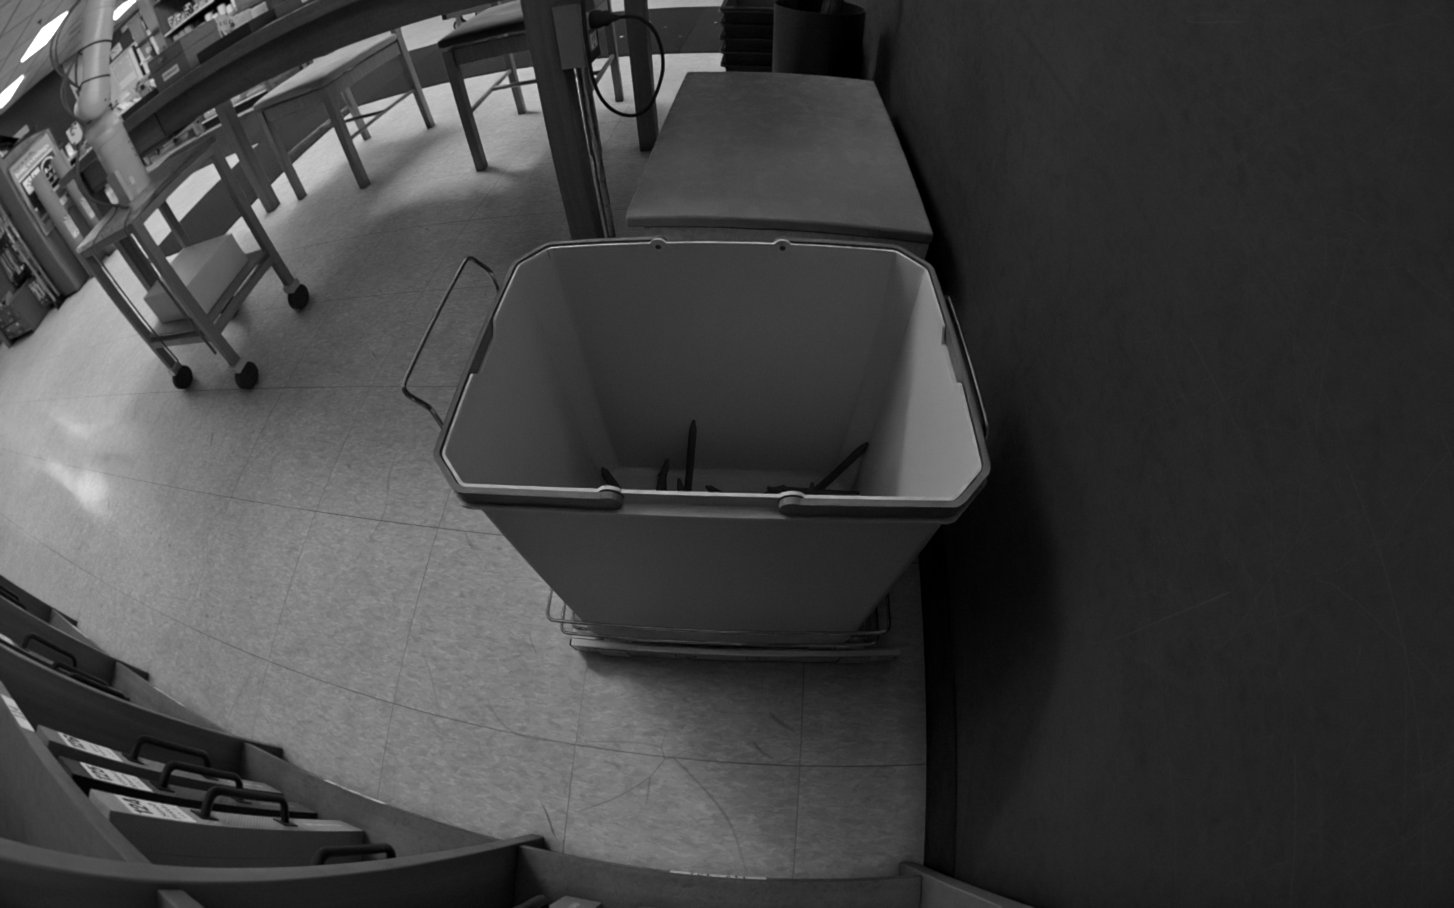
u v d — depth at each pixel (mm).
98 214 756
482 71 2170
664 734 687
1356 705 108
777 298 553
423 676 716
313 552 818
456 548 830
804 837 609
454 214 1367
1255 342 197
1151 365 297
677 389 684
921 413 498
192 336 880
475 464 426
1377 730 91
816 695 713
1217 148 199
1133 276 310
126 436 984
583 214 990
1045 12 353
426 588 792
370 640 740
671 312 575
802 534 402
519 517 398
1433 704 65
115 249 1844
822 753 670
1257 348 196
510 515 396
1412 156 67
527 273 502
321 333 1128
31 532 785
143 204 583
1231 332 216
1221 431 229
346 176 1634
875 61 1156
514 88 1651
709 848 603
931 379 470
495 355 455
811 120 826
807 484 836
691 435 742
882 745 672
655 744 679
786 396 688
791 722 694
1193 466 254
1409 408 97
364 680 705
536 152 1547
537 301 534
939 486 445
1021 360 508
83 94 354
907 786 639
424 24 3494
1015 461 518
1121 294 328
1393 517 106
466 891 383
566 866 507
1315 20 88
